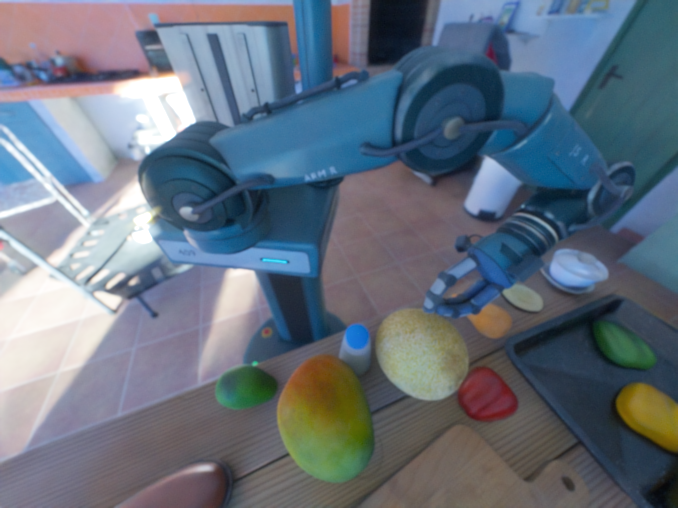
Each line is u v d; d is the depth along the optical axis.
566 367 0.426
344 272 1.730
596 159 0.230
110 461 0.342
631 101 1.741
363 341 0.356
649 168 1.749
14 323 1.457
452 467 0.320
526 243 0.270
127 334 1.397
